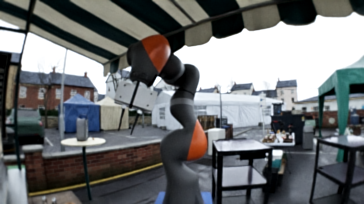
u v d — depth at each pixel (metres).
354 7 0.443
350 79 2.292
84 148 2.074
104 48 1.359
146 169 3.793
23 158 1.769
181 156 0.761
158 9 0.879
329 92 4.666
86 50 1.391
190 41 1.005
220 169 1.493
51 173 2.156
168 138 0.782
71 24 0.979
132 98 0.519
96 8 0.843
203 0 0.783
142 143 4.028
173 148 0.757
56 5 0.771
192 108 0.873
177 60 0.739
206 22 0.946
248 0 0.731
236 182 1.577
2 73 0.821
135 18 0.955
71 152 2.612
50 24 0.957
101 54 1.480
